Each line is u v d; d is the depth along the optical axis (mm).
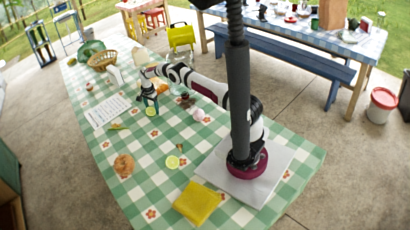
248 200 723
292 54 2156
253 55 3105
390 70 2411
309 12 2219
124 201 774
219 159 894
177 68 807
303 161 839
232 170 799
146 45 3855
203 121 1117
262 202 707
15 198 1309
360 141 1653
